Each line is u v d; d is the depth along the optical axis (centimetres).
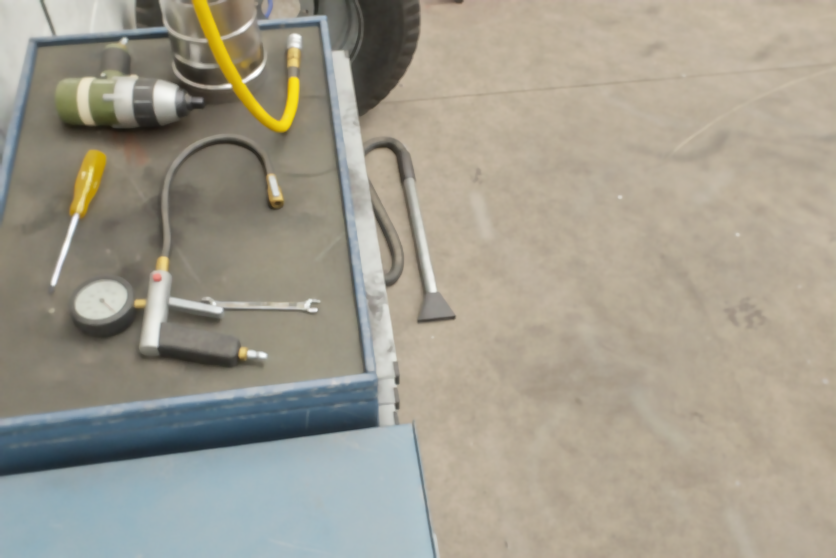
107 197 105.3
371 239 106.7
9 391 87.7
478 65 272.1
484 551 172.4
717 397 196.5
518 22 287.3
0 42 127.0
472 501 179.1
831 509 179.8
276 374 89.7
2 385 88.1
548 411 193.1
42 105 115.8
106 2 199.4
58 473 89.9
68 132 112.6
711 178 242.0
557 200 235.1
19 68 134.1
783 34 286.4
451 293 213.8
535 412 192.9
